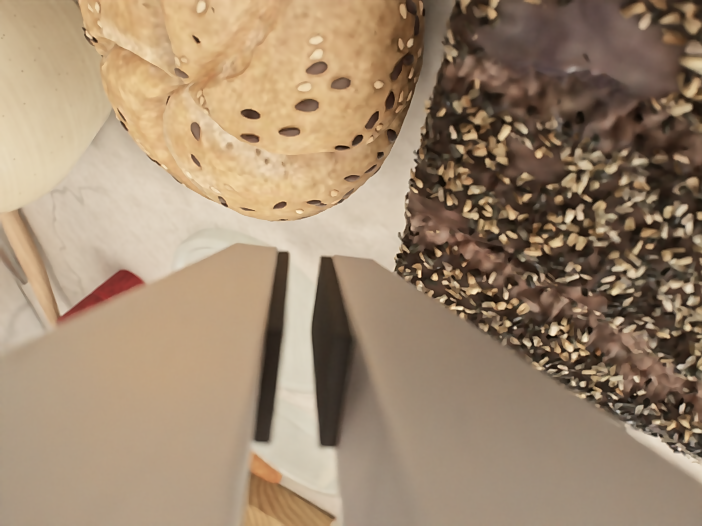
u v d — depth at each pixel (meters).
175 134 0.125
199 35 0.100
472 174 0.092
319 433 0.050
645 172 0.077
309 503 0.427
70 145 0.187
